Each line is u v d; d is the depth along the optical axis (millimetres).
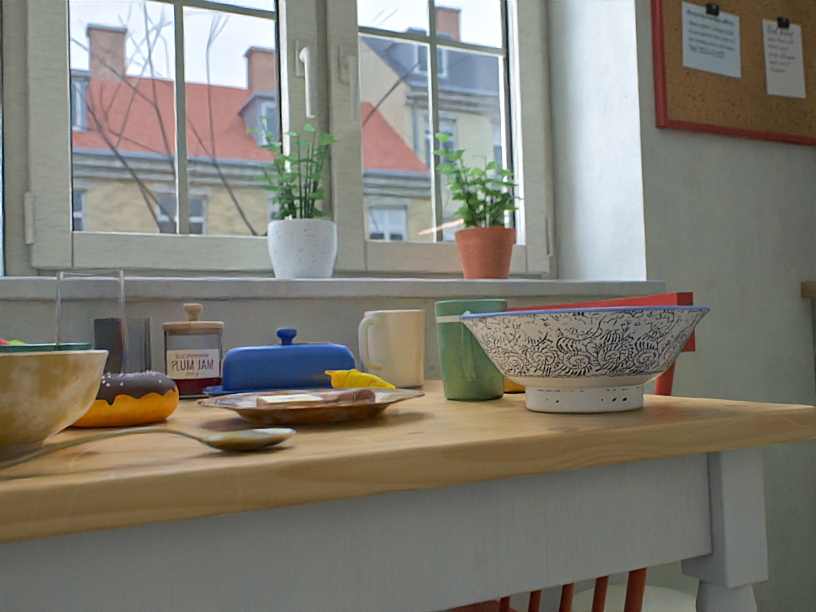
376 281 1206
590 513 564
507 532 532
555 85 1726
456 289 1268
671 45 1522
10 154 1253
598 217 1603
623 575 1425
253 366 832
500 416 615
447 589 510
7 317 1000
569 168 1686
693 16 1550
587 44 1627
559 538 551
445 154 1474
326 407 565
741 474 616
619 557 574
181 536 437
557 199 1726
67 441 414
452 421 590
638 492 585
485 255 1408
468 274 1433
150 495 389
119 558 422
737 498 612
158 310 1083
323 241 1255
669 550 596
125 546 424
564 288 1365
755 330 1608
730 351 1573
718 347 1559
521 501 538
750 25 1624
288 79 1445
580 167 1653
